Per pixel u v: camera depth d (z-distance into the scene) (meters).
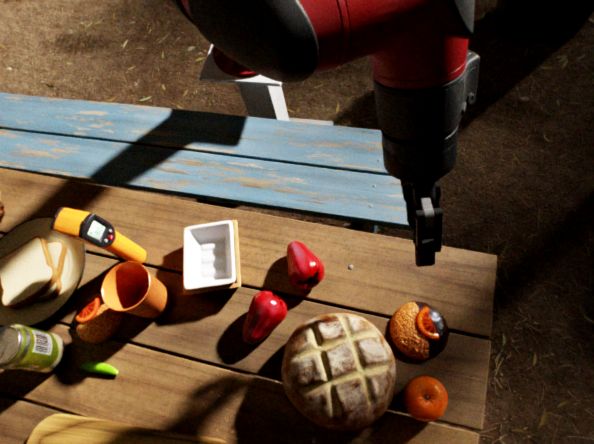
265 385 0.667
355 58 0.324
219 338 0.705
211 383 0.678
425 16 0.314
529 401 1.274
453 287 0.690
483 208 1.539
